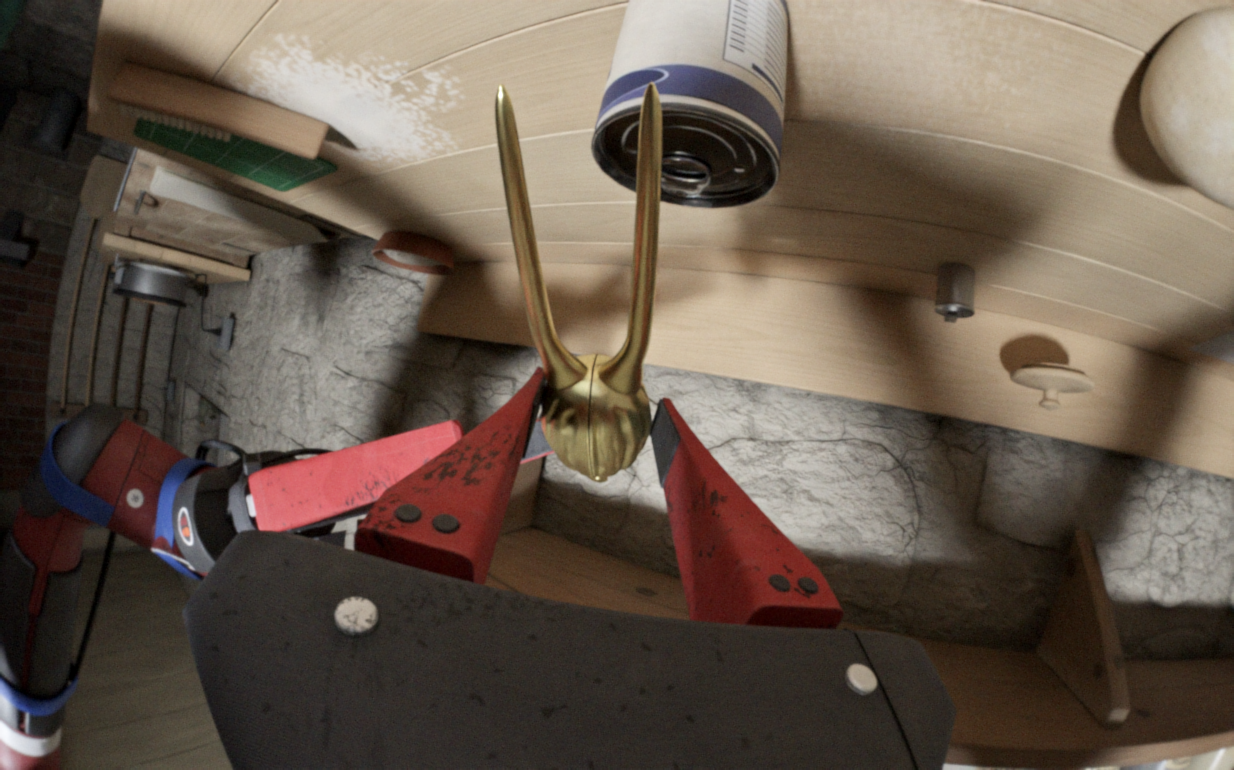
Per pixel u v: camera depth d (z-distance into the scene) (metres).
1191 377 0.274
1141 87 0.076
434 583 0.055
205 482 0.195
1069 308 0.334
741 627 0.063
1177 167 0.075
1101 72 0.092
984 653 0.389
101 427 0.177
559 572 0.541
